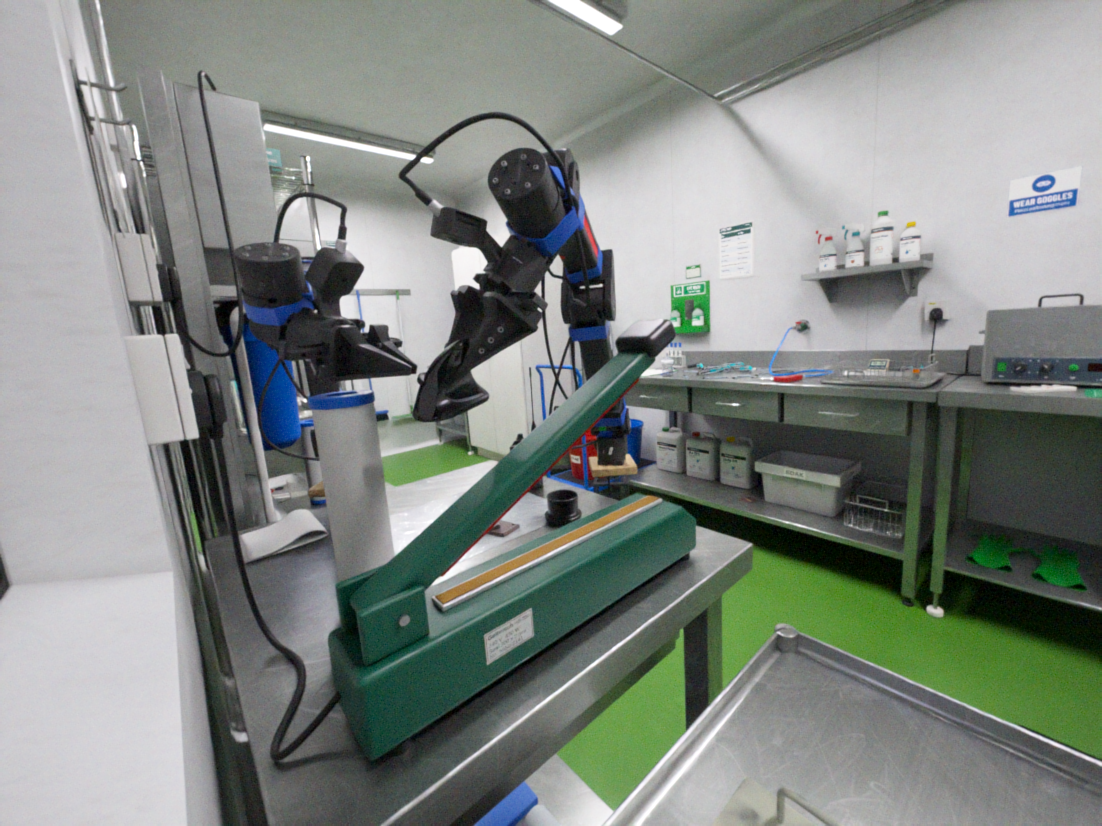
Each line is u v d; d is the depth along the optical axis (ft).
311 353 1.503
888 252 6.792
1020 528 6.485
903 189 6.868
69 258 0.688
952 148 6.393
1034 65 5.710
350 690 1.074
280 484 6.507
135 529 0.763
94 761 0.407
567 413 1.539
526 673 1.347
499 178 1.456
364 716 1.037
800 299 8.200
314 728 1.145
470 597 1.315
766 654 1.673
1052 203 5.774
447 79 8.857
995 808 1.144
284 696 1.317
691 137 9.265
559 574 1.423
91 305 0.711
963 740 1.327
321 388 2.811
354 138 10.829
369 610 1.058
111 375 0.734
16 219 0.638
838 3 7.103
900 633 5.441
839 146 7.391
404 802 0.995
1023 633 5.311
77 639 0.562
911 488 5.685
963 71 6.190
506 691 1.284
